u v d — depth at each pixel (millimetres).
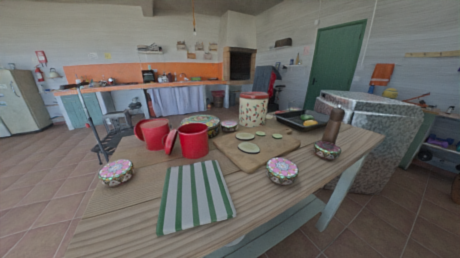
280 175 331
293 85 3333
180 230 242
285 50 3331
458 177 980
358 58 2045
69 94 2642
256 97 665
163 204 281
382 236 851
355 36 2008
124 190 329
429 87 1380
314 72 2790
